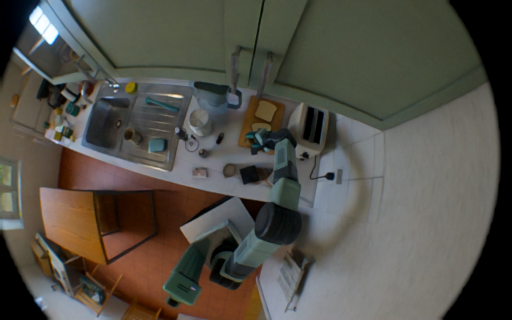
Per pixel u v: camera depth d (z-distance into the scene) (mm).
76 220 700
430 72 148
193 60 351
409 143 332
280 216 395
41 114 710
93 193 758
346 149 695
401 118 337
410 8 71
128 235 1605
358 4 125
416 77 187
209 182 896
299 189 460
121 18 190
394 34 138
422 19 69
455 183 141
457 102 129
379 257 338
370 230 429
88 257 664
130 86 911
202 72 387
